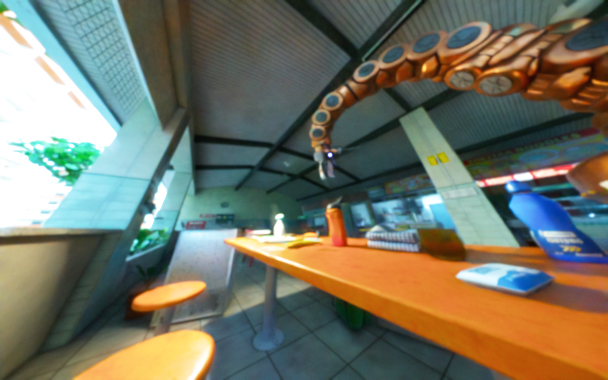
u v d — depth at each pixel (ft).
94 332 3.283
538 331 0.354
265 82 7.406
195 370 1.099
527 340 0.330
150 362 1.189
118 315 3.930
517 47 0.870
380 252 1.427
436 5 5.427
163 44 3.989
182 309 3.952
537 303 0.473
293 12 5.004
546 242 1.000
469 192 6.214
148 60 3.562
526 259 1.002
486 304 0.476
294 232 29.583
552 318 0.399
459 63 1.069
